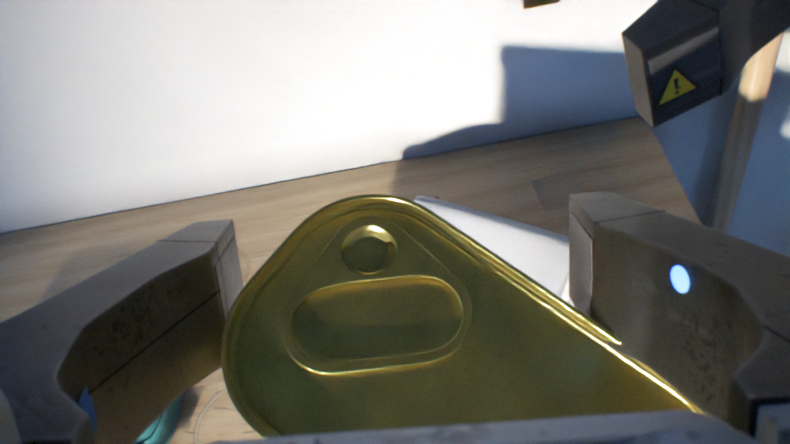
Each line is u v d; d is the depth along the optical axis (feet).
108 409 0.348
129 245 2.135
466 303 0.435
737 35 0.503
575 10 1.787
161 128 2.015
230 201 2.181
